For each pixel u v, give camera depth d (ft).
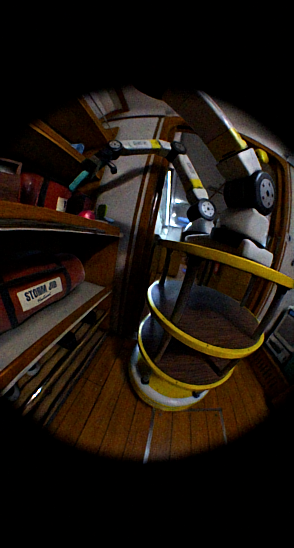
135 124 1.507
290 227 1.483
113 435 0.712
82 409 1.011
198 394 1.169
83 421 0.808
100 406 1.175
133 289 2.634
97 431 0.714
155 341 1.578
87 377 1.673
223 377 0.971
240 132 1.048
